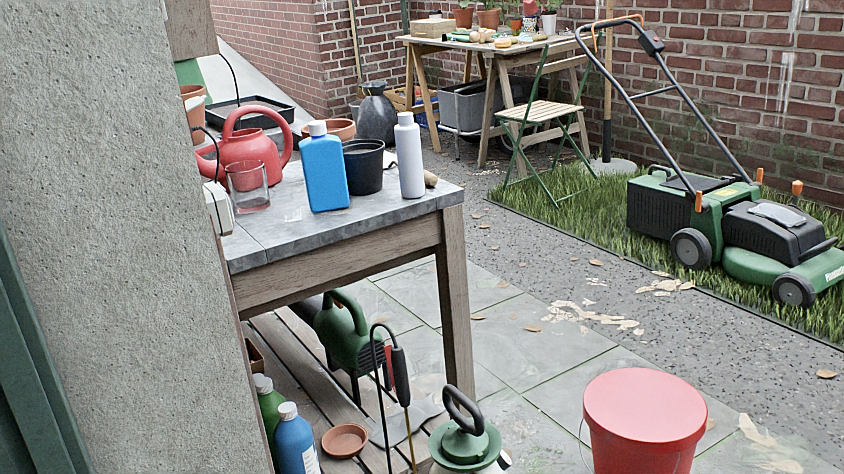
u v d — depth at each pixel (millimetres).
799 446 1798
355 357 1714
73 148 724
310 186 1292
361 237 1298
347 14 5315
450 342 1509
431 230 1383
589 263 2882
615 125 3994
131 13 714
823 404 1939
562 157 4252
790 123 3071
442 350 2366
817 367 2096
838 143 2913
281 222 1294
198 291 848
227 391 913
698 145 3531
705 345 2257
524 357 2282
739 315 2406
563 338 2366
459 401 1337
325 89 5415
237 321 1199
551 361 2246
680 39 3444
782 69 3030
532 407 2045
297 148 1960
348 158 1349
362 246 1306
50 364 727
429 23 4271
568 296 2639
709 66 3342
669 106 3617
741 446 1812
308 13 5259
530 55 3817
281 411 1395
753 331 2307
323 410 1782
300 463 1420
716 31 3255
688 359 2194
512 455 1859
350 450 1621
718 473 1732
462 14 4503
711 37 3287
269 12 5988
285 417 1396
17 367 696
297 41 5619
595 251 2983
